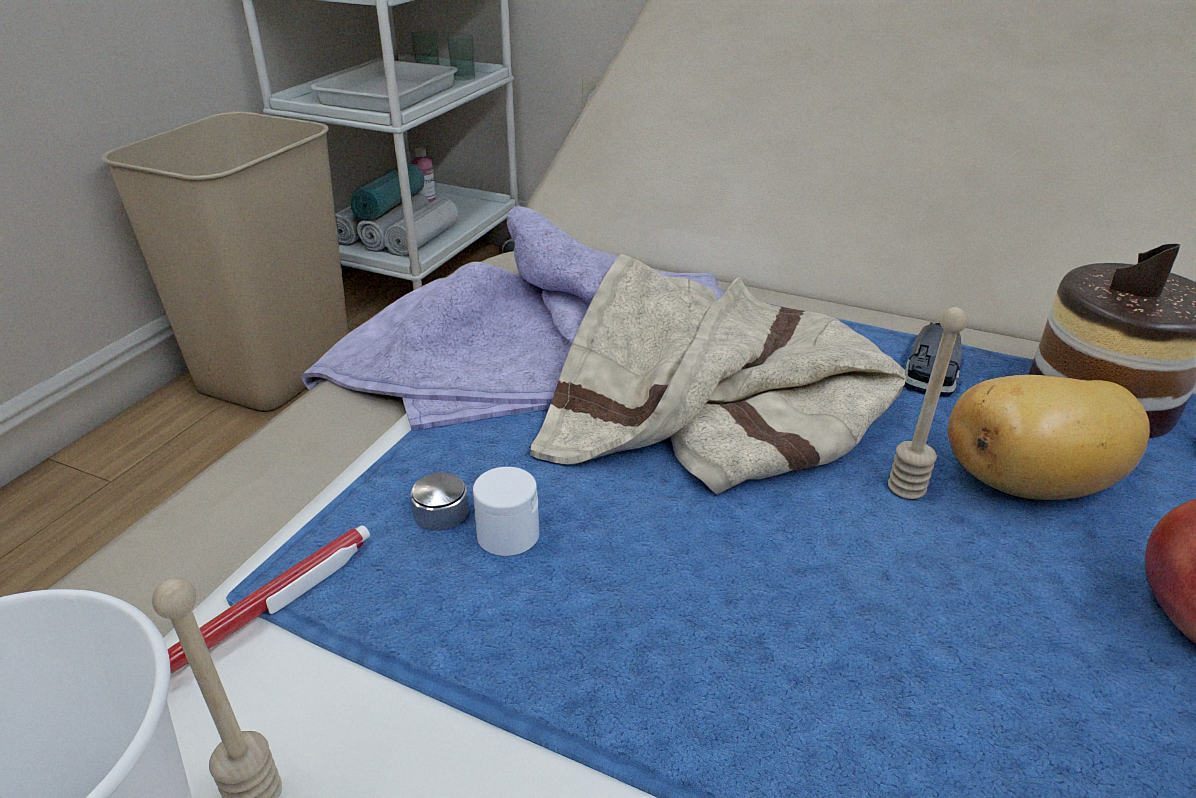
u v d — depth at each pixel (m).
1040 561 0.416
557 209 0.767
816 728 0.339
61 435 1.602
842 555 0.419
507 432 0.504
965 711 0.345
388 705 0.352
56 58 1.446
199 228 1.472
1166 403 0.483
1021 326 0.619
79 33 1.472
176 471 1.555
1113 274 0.510
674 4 0.912
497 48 2.113
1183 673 0.361
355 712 0.349
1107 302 0.480
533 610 0.390
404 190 1.779
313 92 1.928
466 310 0.561
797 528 0.435
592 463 0.480
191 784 0.323
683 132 0.795
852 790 0.317
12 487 1.516
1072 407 0.421
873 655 0.369
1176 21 0.767
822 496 0.456
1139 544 0.426
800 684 0.356
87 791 0.276
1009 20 0.806
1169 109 0.710
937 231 0.678
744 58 0.841
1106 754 0.330
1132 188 0.670
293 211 1.601
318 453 0.494
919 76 0.783
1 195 1.415
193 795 0.319
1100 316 0.474
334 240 1.736
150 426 1.671
